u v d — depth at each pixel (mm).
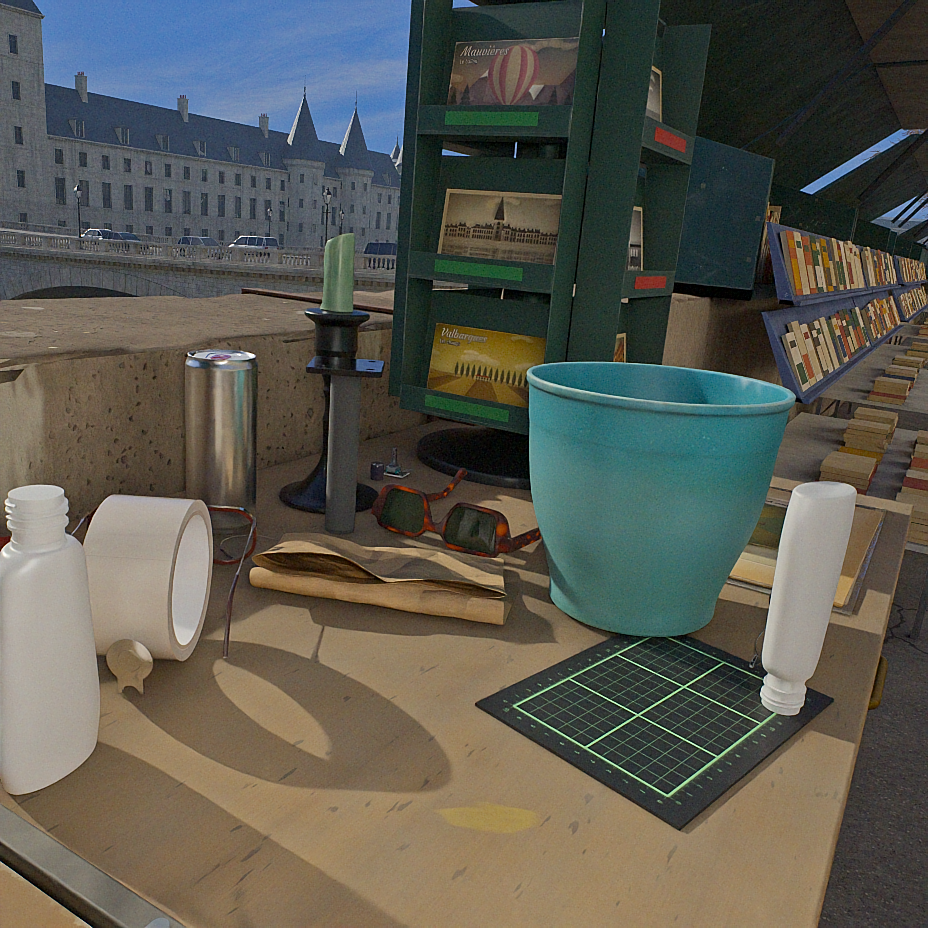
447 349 911
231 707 452
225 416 661
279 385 912
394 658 518
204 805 376
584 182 804
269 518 739
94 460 728
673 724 467
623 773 420
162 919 291
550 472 554
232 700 459
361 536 715
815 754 454
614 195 796
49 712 370
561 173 816
